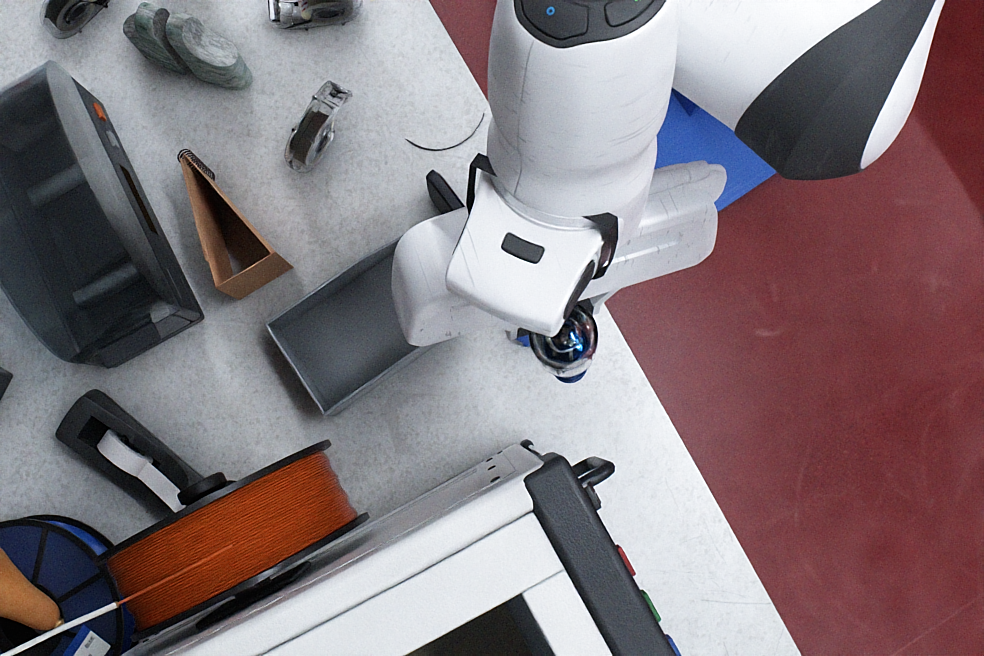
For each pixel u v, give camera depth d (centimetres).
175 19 107.5
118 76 122.6
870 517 189.4
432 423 111.8
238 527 74.4
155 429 113.4
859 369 195.7
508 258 56.8
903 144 204.7
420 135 118.7
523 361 112.6
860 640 184.4
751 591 105.6
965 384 193.5
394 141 118.8
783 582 188.0
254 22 123.0
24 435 114.1
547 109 49.7
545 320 55.5
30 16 125.1
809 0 50.3
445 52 120.7
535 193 55.5
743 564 106.3
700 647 104.7
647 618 61.6
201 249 117.5
